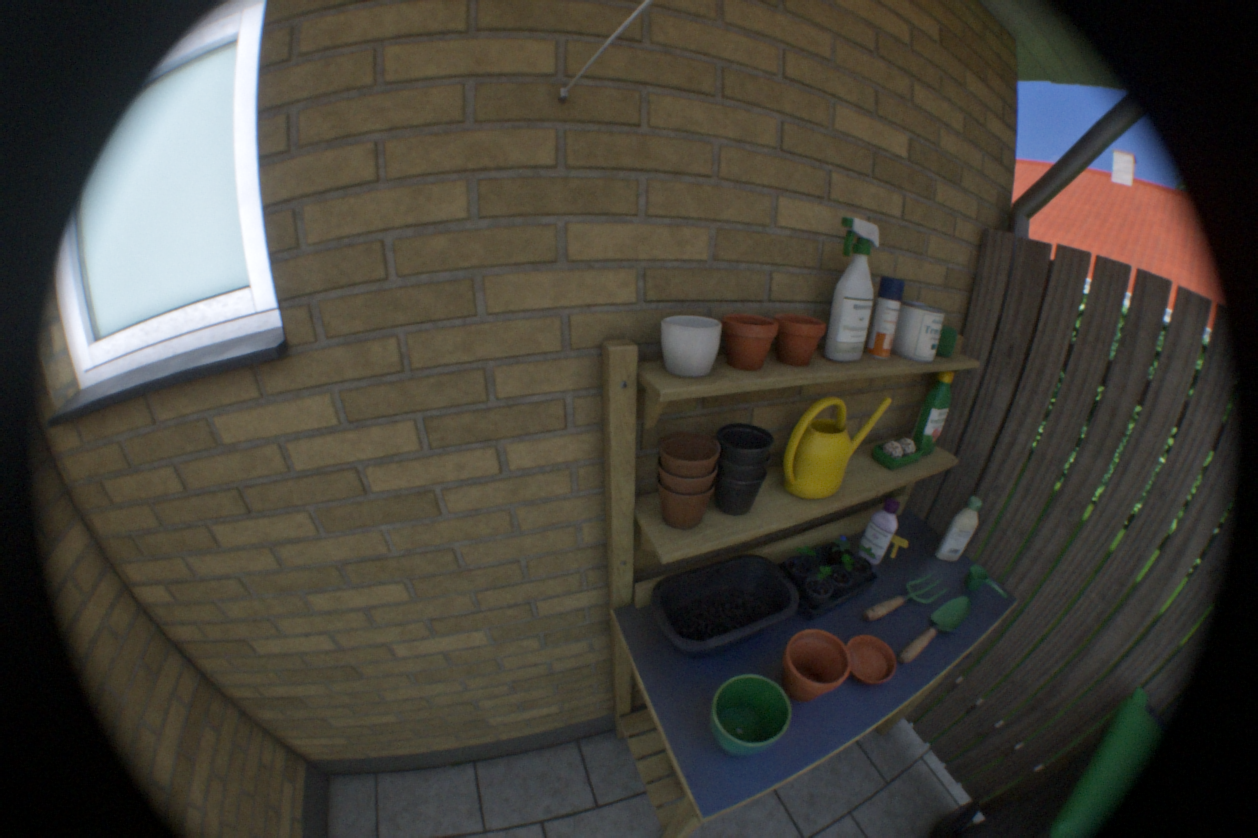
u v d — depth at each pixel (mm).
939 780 958
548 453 666
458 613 774
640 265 571
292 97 289
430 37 321
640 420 701
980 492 919
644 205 529
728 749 521
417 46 319
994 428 859
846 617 797
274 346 409
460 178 431
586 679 1051
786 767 523
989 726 821
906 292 775
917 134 590
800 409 820
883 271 724
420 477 604
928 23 455
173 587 488
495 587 772
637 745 1059
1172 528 1460
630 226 534
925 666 655
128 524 401
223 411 432
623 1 364
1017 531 806
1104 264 482
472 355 546
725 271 615
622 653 952
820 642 659
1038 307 681
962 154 644
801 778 1087
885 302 674
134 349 362
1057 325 638
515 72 380
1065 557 663
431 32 315
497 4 321
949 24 460
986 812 733
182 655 545
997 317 798
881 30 457
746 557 849
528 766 1149
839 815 939
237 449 464
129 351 357
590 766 1167
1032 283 676
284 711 747
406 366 522
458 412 581
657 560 865
